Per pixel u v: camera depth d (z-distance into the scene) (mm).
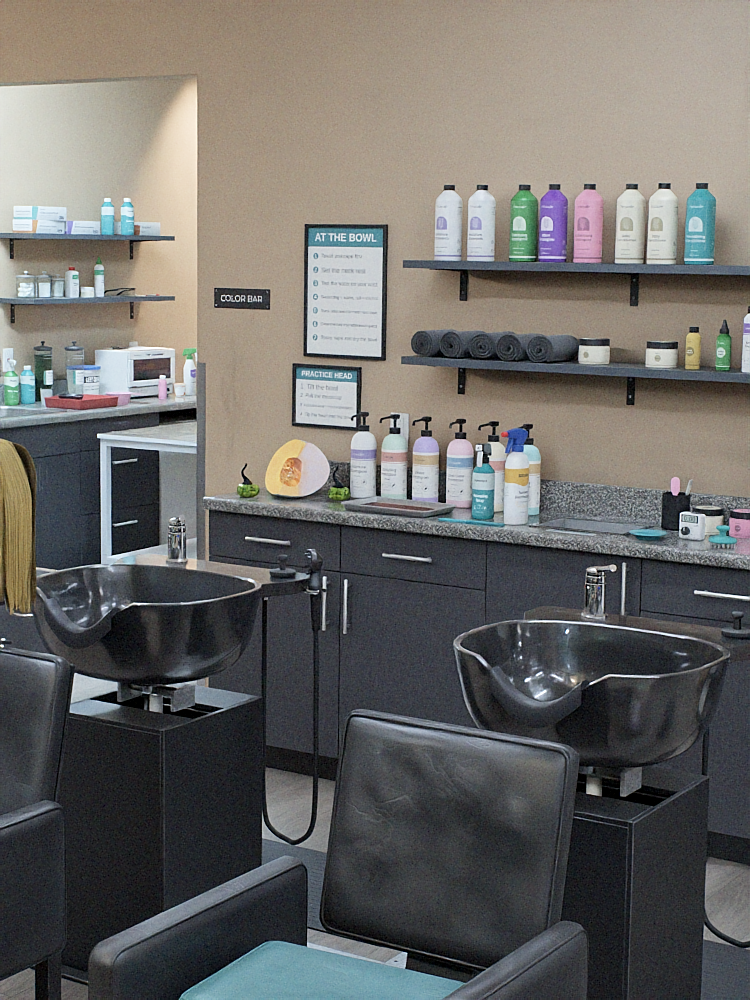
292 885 3274
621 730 3438
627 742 3451
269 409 6316
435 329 5922
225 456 6442
